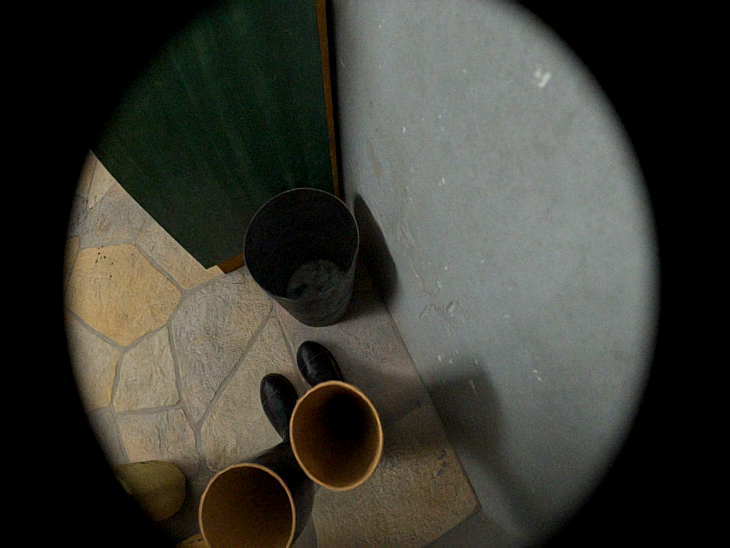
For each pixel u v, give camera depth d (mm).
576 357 226
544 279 234
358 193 678
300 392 754
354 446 504
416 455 703
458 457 703
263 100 471
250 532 328
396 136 390
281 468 323
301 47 424
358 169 607
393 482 679
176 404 730
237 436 709
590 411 226
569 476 280
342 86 501
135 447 679
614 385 191
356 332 816
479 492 641
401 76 316
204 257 740
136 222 941
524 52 164
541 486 349
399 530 638
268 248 693
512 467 422
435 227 388
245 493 380
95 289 844
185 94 392
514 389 343
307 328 817
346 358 789
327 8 413
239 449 697
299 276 869
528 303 266
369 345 804
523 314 279
